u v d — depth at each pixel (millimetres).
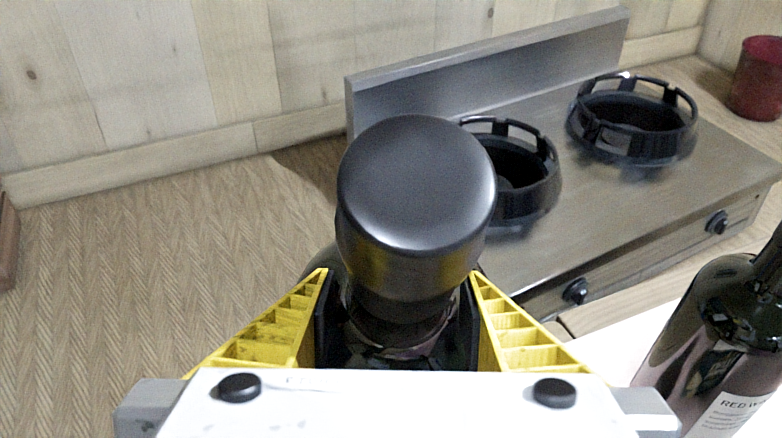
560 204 1507
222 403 81
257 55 1854
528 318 148
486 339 142
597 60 1980
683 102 2315
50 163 1798
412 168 114
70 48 1628
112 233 1751
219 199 1869
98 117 1772
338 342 187
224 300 1558
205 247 1707
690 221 1508
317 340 155
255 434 74
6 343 1453
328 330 170
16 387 1360
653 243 1485
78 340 1460
